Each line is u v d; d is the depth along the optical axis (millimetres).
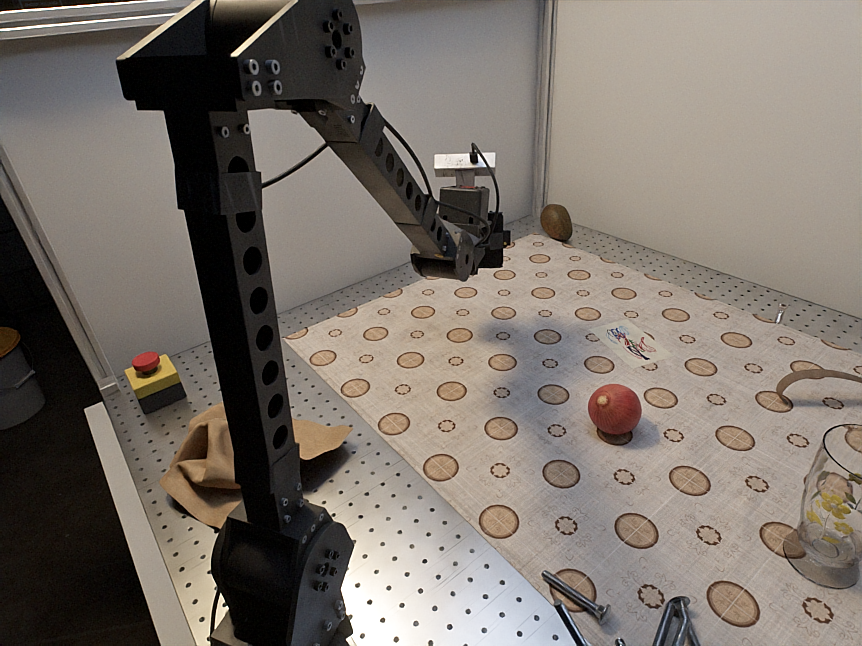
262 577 414
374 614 569
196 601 599
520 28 1207
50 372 2259
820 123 902
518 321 1028
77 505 1646
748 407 791
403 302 1117
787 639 521
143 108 300
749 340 929
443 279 1191
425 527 655
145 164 856
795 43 888
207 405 879
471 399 847
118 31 769
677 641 498
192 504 694
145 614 1339
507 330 1004
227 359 355
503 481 706
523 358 928
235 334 343
